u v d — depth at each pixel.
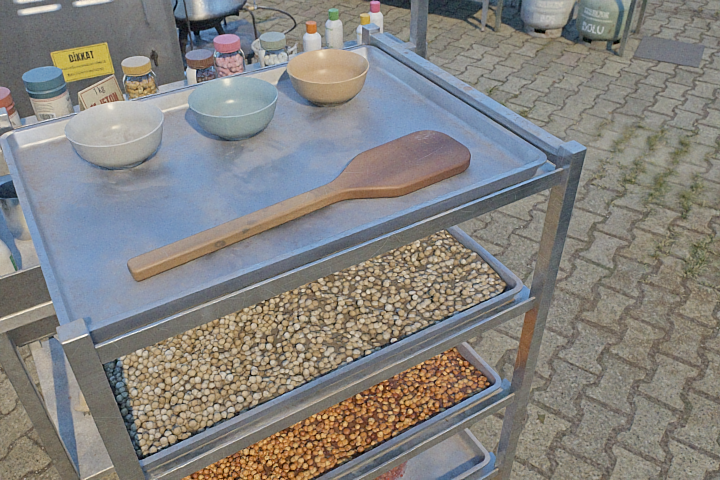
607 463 1.980
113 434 0.647
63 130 0.922
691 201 3.035
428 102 1.000
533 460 1.990
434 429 1.065
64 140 0.923
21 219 1.426
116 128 0.907
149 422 0.794
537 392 2.191
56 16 2.340
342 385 0.860
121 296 0.672
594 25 4.321
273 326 0.911
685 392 2.186
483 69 4.196
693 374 2.244
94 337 0.615
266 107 0.880
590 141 3.481
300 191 0.817
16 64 2.368
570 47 4.466
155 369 0.850
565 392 2.190
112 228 0.762
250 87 0.957
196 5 3.254
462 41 4.563
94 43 2.449
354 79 0.948
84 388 0.597
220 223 0.767
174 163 0.872
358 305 0.942
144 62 1.249
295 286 0.682
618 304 2.513
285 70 1.054
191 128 0.947
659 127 3.589
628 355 2.314
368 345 0.896
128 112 0.904
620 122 3.634
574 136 3.518
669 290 2.573
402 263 1.028
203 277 0.693
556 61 4.275
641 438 2.046
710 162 3.304
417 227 0.732
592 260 2.720
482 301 0.955
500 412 2.129
